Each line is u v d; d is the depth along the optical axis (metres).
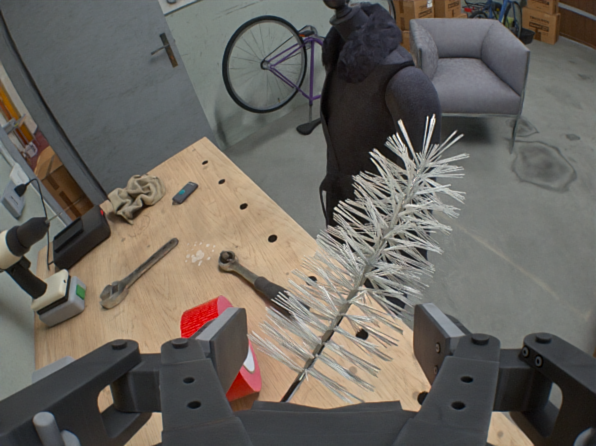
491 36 1.629
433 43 1.727
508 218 1.471
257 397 0.373
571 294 1.080
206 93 2.277
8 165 0.770
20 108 5.375
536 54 2.771
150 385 0.075
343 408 0.055
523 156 1.746
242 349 0.117
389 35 0.559
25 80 1.353
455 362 0.055
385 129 0.662
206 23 1.990
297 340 0.420
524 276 1.230
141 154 2.032
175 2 1.786
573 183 1.481
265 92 2.570
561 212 1.384
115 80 1.684
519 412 0.061
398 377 0.350
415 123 0.571
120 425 0.067
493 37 1.604
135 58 1.690
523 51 1.327
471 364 0.053
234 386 0.309
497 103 1.580
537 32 3.009
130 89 1.771
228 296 0.498
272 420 0.051
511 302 1.172
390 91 0.580
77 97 1.585
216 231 0.612
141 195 0.711
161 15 1.641
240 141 2.657
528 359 0.062
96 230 0.656
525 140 1.843
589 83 2.178
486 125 2.051
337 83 0.696
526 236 1.365
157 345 0.459
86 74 1.553
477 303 1.224
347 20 0.565
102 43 1.520
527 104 2.127
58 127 1.627
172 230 0.648
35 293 0.487
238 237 0.586
